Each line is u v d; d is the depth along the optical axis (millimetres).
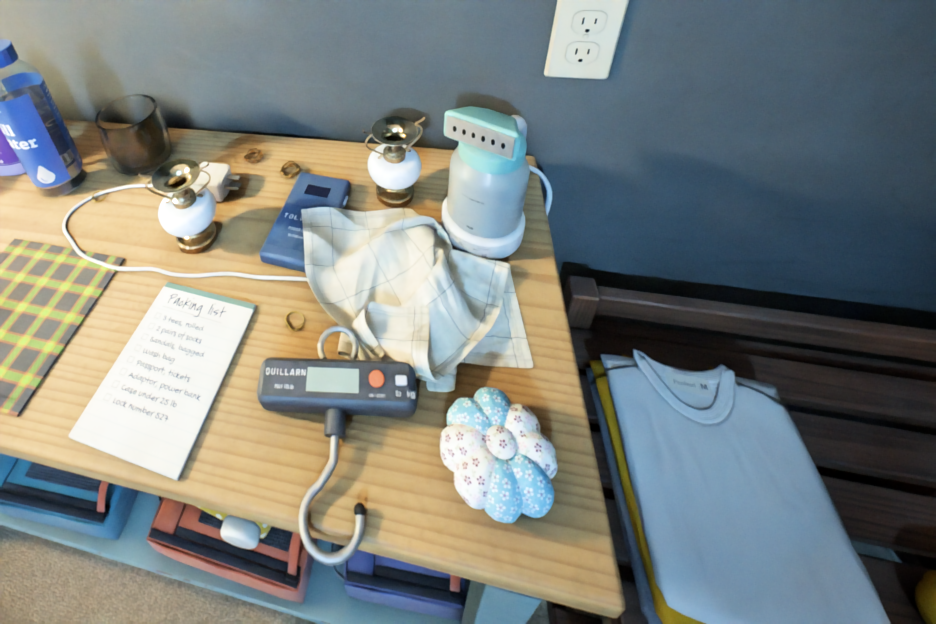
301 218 559
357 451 380
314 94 683
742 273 694
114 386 432
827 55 509
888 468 543
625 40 546
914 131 533
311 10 611
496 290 480
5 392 438
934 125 525
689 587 432
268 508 355
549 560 321
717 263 694
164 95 747
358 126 698
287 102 702
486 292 480
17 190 665
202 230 530
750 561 449
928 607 438
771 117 559
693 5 510
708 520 474
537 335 443
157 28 679
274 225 555
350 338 429
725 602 425
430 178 619
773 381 624
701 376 583
